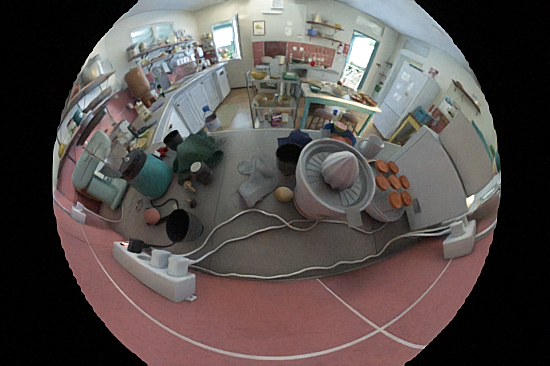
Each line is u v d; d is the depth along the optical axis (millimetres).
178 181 348
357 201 185
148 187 270
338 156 174
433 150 181
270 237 297
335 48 1652
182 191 354
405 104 1205
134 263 91
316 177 216
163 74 1044
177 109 1195
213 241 283
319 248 281
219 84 2102
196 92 1512
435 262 72
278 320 92
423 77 590
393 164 303
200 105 1720
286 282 228
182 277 117
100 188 183
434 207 177
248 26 1405
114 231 209
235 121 2060
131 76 437
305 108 1339
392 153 478
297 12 986
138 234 252
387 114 1730
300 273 249
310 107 1644
